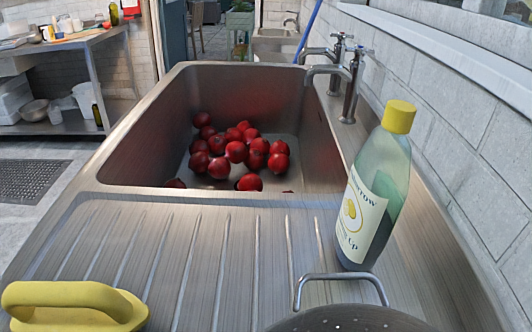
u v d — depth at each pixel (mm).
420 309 306
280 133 1234
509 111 248
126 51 2227
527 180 225
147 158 736
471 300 271
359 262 331
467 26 433
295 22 1801
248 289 330
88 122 2137
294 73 1083
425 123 424
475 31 414
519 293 219
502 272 247
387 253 378
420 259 361
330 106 764
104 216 412
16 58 1650
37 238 355
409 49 468
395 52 526
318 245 387
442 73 372
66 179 1843
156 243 378
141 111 703
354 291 330
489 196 279
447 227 334
